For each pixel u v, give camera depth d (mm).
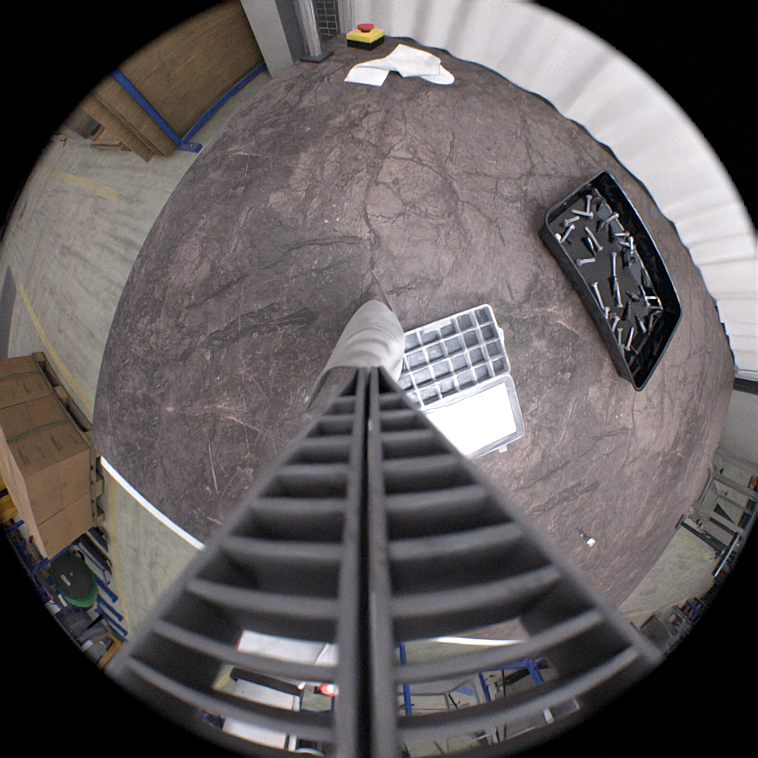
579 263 416
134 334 429
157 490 466
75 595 731
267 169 402
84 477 987
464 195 415
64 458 795
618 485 485
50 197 896
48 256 998
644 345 440
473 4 148
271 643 279
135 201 1020
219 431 452
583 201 411
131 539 1257
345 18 272
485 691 1005
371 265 427
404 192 414
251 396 446
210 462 458
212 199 405
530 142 398
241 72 836
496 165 407
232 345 437
